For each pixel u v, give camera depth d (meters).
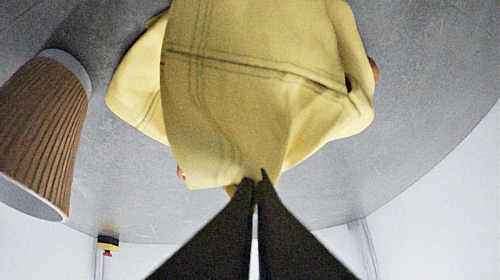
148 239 0.675
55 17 0.086
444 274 0.337
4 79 0.099
